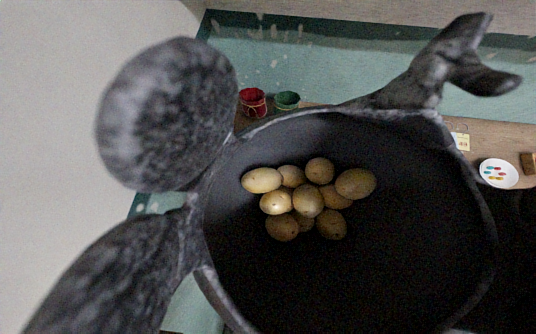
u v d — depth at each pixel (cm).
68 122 12.7
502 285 11.0
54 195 12.6
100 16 13.6
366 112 14.0
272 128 22.4
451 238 17.8
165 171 5.9
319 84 43.2
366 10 25.8
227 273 19.5
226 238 24.9
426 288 17.1
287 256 29.3
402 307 16.9
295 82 43.4
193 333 48.5
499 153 46.7
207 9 28.2
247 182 27.3
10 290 11.1
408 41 29.7
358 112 14.3
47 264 12.8
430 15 25.5
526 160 45.2
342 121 21.5
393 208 26.7
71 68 12.3
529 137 48.0
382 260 24.0
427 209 21.3
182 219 9.0
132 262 5.3
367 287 21.5
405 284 19.1
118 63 15.6
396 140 20.5
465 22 7.1
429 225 20.8
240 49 35.3
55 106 11.8
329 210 31.8
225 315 12.1
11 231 10.7
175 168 6.6
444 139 13.3
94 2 13.0
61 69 11.8
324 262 28.1
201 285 12.9
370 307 18.5
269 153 31.6
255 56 36.7
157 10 18.8
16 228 10.9
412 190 23.4
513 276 10.7
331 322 17.3
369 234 28.7
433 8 24.6
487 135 48.1
